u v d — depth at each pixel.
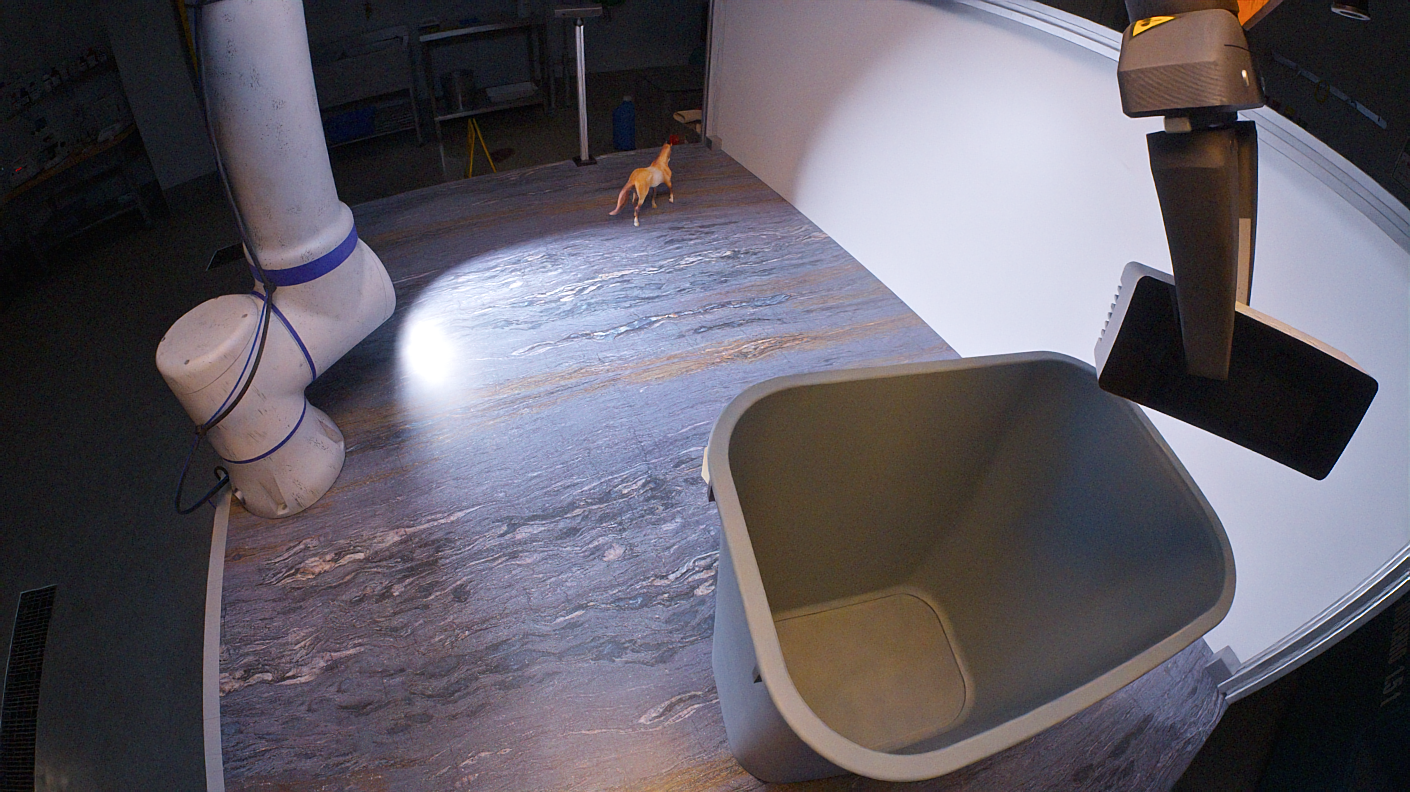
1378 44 0.944
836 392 0.375
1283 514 0.427
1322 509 0.371
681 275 1.125
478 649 0.583
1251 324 0.150
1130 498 0.359
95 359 2.080
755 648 0.240
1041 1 5.495
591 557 0.678
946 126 0.846
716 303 1.060
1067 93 0.608
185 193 3.244
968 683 0.548
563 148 3.737
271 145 0.477
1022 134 0.708
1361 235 0.281
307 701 0.509
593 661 0.583
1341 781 0.460
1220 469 0.520
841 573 0.578
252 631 0.557
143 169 3.229
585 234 1.237
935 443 0.441
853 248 1.203
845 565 0.566
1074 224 0.674
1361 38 1.034
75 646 1.083
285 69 0.439
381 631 0.585
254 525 0.667
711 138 1.620
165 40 2.451
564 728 0.526
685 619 0.624
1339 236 0.309
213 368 0.518
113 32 2.172
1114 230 0.613
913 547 0.573
